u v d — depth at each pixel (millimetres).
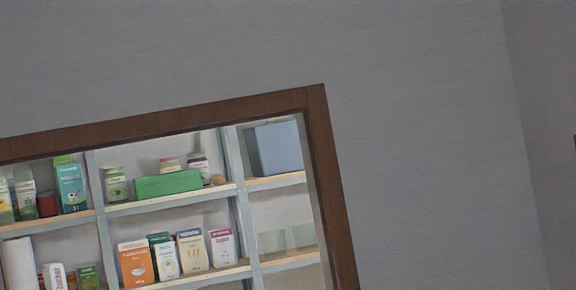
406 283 3190
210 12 3101
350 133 3169
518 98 3252
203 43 3096
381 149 3185
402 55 3202
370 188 3176
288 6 3143
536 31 3054
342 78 3168
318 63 3155
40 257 4612
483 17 3250
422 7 3216
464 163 3230
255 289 4424
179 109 3064
